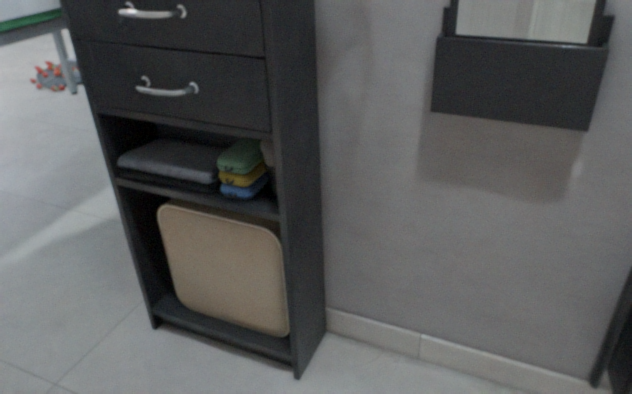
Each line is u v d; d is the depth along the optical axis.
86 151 2.310
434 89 0.842
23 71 3.484
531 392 1.122
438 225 1.022
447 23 0.819
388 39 0.877
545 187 0.892
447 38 0.794
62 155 2.279
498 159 0.902
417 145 0.954
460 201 0.975
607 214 0.871
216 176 1.011
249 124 0.865
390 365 1.205
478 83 0.808
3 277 1.530
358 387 1.153
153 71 0.894
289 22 0.808
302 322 1.120
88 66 0.953
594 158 0.834
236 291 1.154
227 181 0.975
